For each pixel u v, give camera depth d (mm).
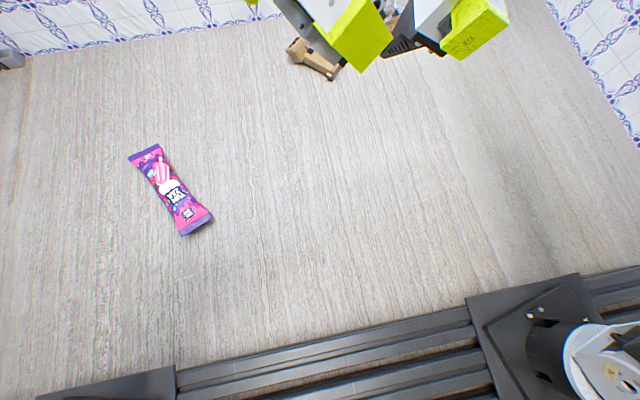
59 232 469
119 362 407
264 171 505
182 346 414
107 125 536
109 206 484
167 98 556
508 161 511
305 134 529
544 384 343
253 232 469
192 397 359
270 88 563
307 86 565
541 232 468
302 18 127
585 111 545
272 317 427
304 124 536
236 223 474
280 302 434
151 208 483
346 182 498
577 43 586
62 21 537
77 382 399
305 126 535
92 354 411
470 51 176
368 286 441
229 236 467
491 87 564
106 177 501
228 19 602
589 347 293
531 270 449
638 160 511
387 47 237
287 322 424
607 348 259
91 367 405
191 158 513
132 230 470
